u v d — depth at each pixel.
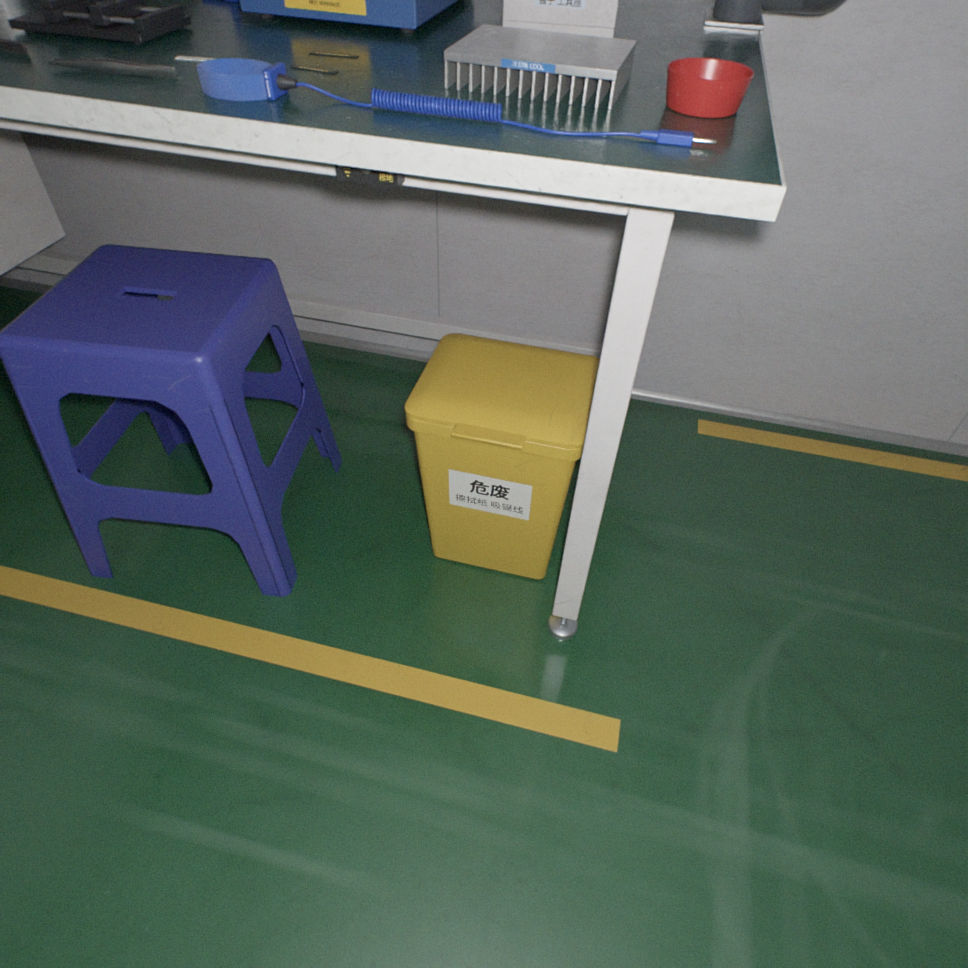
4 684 0.986
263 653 1.034
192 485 1.286
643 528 1.245
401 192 1.343
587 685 1.013
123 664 1.014
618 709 0.988
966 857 0.862
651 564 1.185
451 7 0.881
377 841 0.850
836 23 0.997
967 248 1.161
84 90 0.576
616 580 1.157
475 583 1.142
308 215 1.431
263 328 0.974
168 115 0.551
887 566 1.200
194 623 1.068
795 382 1.418
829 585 1.165
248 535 1.018
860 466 1.388
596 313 1.421
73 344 0.831
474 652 1.047
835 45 1.014
